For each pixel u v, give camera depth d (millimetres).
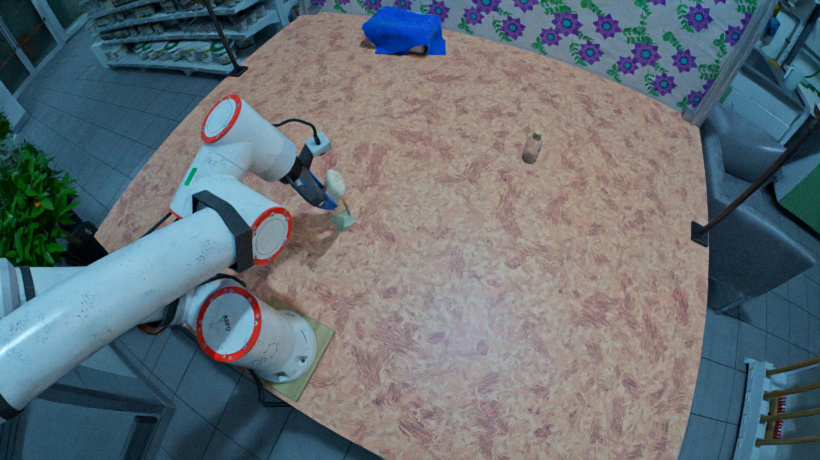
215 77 2437
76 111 2634
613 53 906
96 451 791
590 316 643
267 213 366
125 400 965
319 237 754
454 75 1001
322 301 685
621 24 806
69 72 3392
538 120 899
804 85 1001
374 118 920
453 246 730
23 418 475
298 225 771
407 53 1070
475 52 1063
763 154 1033
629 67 914
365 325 659
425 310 669
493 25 1042
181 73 2561
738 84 1187
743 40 564
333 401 592
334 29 1186
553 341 625
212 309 450
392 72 1020
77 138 2350
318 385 606
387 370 617
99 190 1955
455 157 842
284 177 527
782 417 813
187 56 2269
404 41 1012
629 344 608
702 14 615
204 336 431
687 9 635
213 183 387
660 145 855
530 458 525
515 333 638
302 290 697
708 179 919
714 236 976
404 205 782
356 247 738
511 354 620
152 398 1174
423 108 931
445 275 701
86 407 761
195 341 1432
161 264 270
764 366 1074
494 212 765
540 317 650
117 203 846
